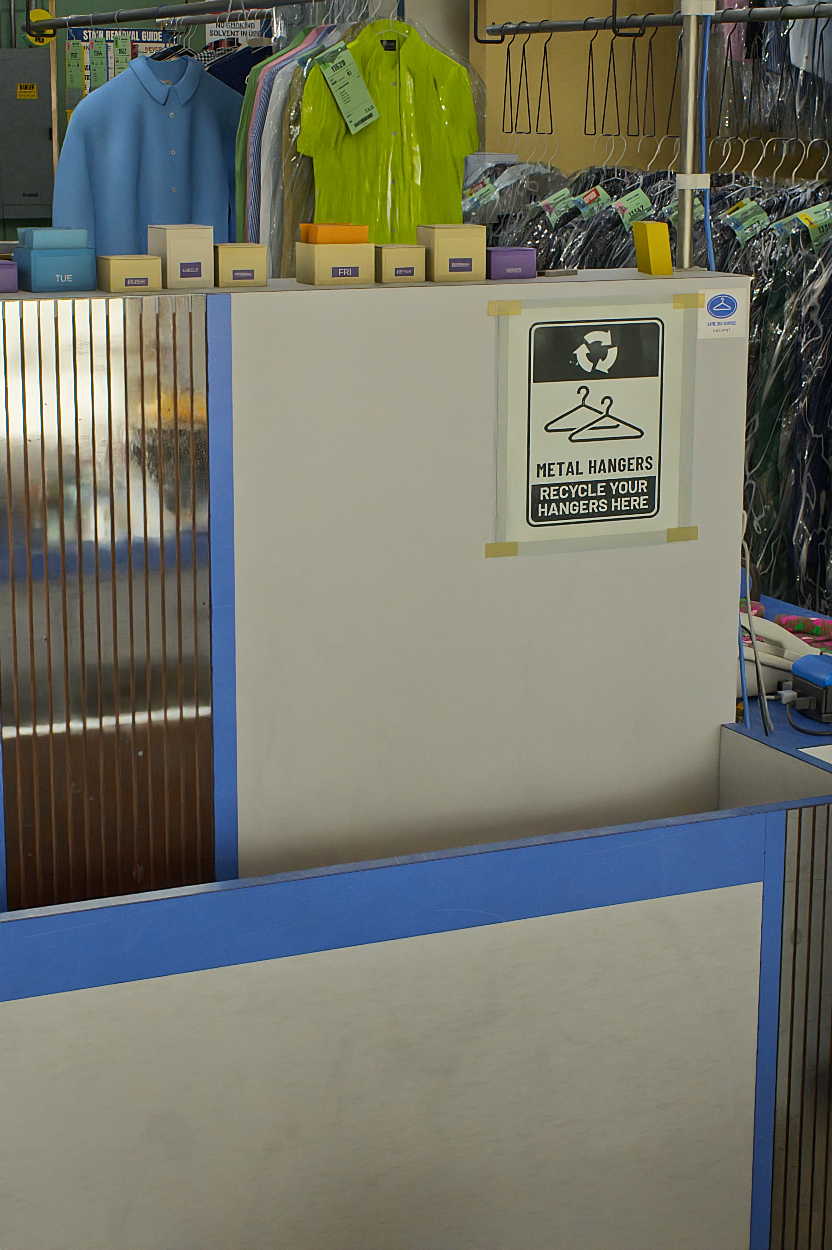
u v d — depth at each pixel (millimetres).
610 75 6509
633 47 5264
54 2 9055
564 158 6498
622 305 2539
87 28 9130
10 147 11262
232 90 5658
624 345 2550
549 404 2525
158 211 5572
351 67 4783
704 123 2645
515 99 6400
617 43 6499
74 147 5417
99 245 5531
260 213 4858
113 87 5459
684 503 2622
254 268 2418
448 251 2490
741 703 2872
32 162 11321
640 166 6604
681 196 2655
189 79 5564
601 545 2587
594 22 5382
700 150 2660
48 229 2383
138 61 5492
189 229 2380
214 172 5638
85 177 5443
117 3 9164
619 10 6481
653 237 2597
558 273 2576
